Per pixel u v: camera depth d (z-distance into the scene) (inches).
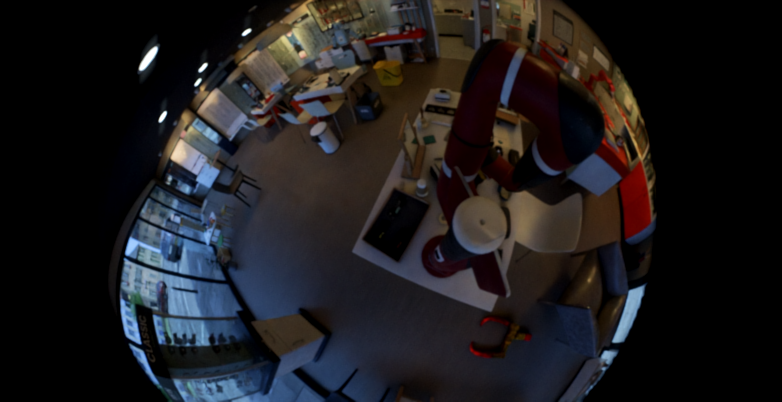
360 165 81.00
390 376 41.92
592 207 32.51
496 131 33.71
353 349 50.33
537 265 40.09
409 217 33.24
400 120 84.83
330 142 84.45
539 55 41.52
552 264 37.17
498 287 7.87
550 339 25.05
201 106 97.53
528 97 4.64
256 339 29.29
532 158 8.71
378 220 35.11
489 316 40.58
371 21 88.46
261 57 113.32
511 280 42.63
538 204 33.49
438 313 47.66
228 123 139.48
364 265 62.48
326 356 51.36
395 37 89.81
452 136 12.09
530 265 41.38
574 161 4.53
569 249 18.34
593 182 25.76
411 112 84.94
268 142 130.73
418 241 31.25
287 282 70.23
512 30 82.88
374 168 77.63
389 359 45.29
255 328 35.54
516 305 38.36
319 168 90.01
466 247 7.46
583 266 22.09
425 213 32.48
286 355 33.47
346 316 56.63
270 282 73.46
